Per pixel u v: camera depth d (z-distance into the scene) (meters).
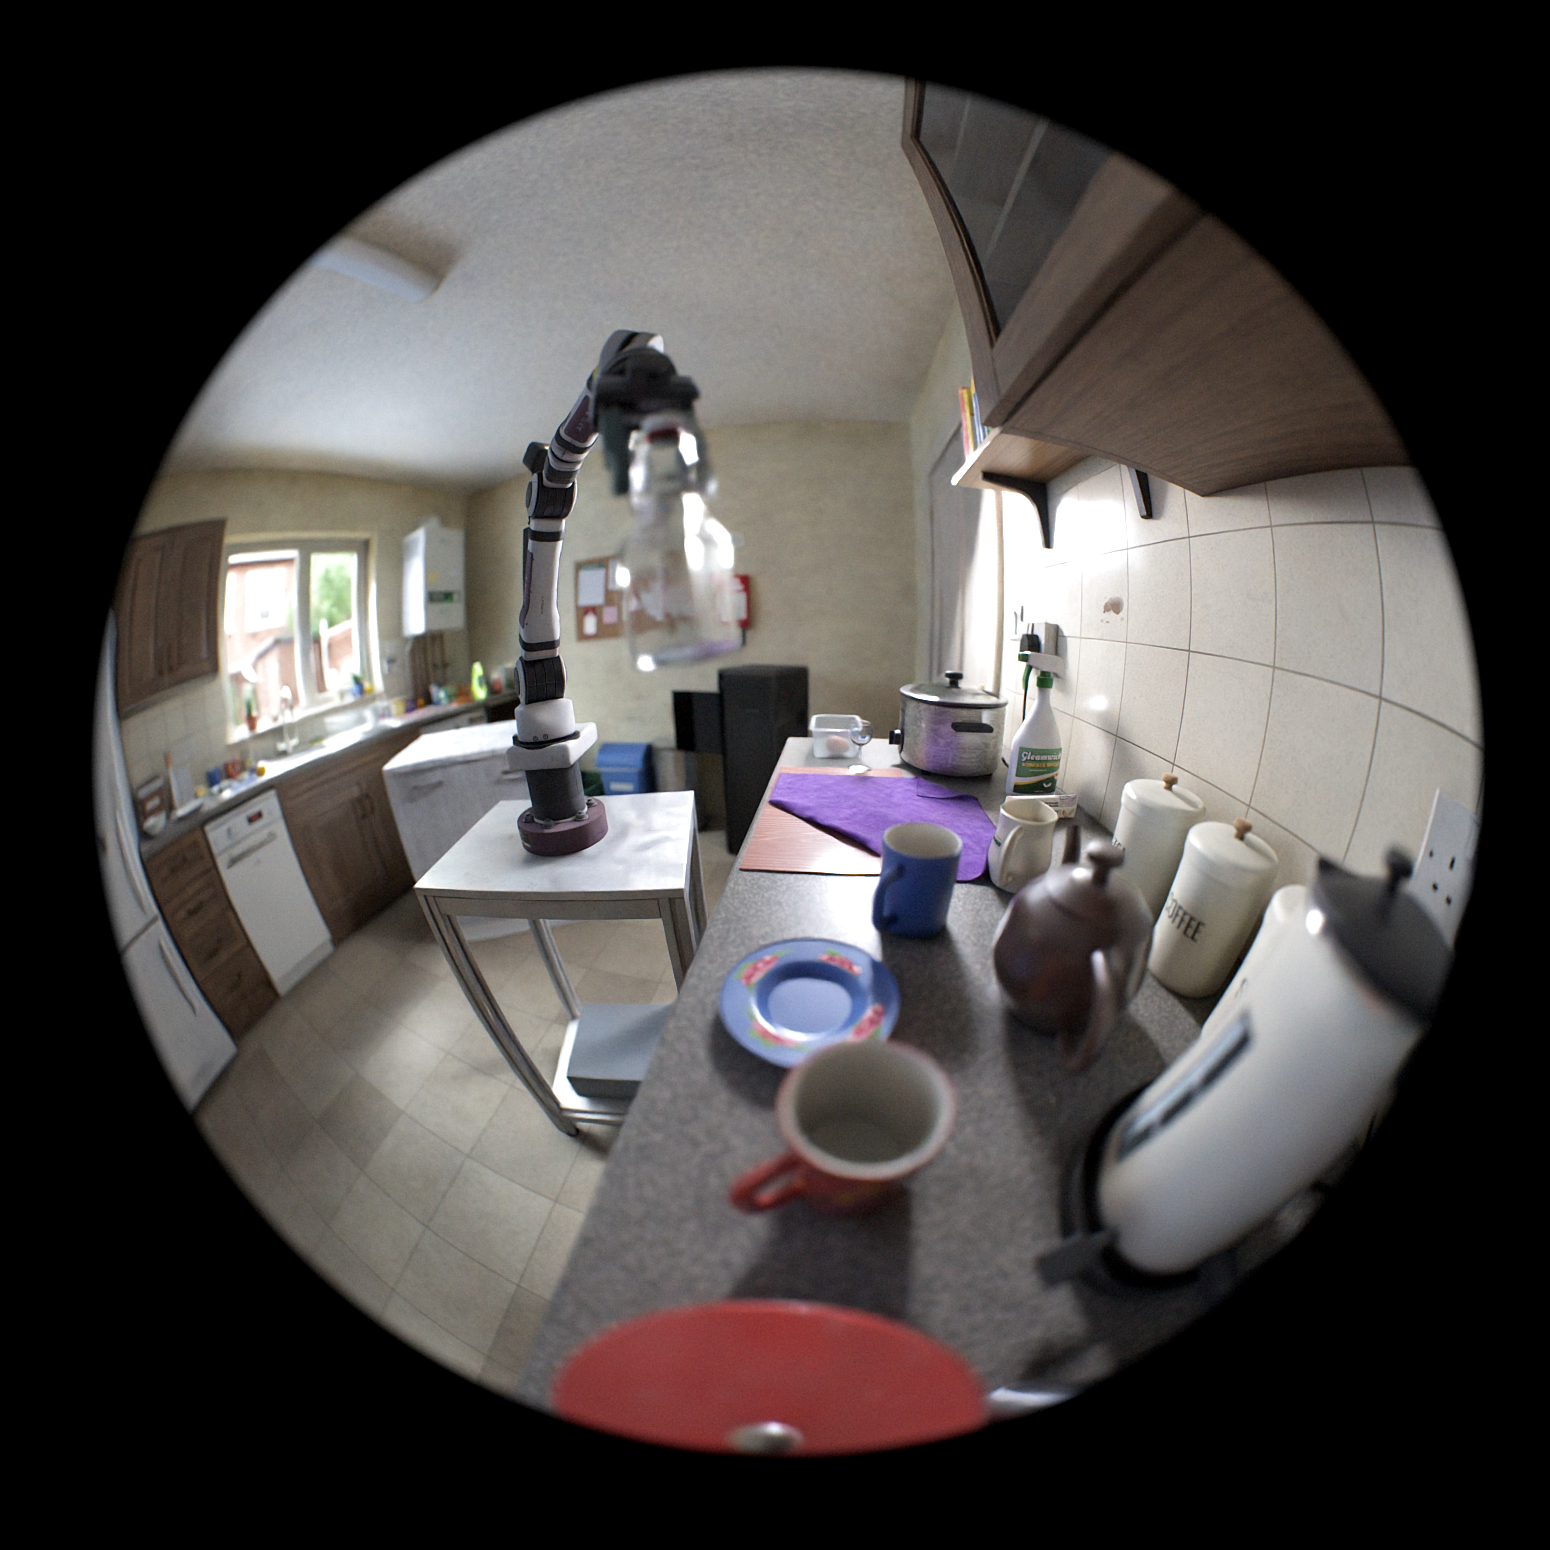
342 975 1.024
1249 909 0.201
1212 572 0.305
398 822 1.224
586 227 0.406
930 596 1.901
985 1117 0.201
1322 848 0.162
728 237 0.587
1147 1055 0.204
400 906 1.597
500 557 2.488
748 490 2.241
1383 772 0.088
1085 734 0.666
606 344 0.244
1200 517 0.298
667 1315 0.053
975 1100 0.216
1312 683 0.179
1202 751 0.363
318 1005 0.809
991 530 1.027
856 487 2.174
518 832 0.726
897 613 2.379
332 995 0.898
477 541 2.459
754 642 2.521
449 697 2.267
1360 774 0.118
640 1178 0.165
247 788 0.718
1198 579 0.334
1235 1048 0.078
